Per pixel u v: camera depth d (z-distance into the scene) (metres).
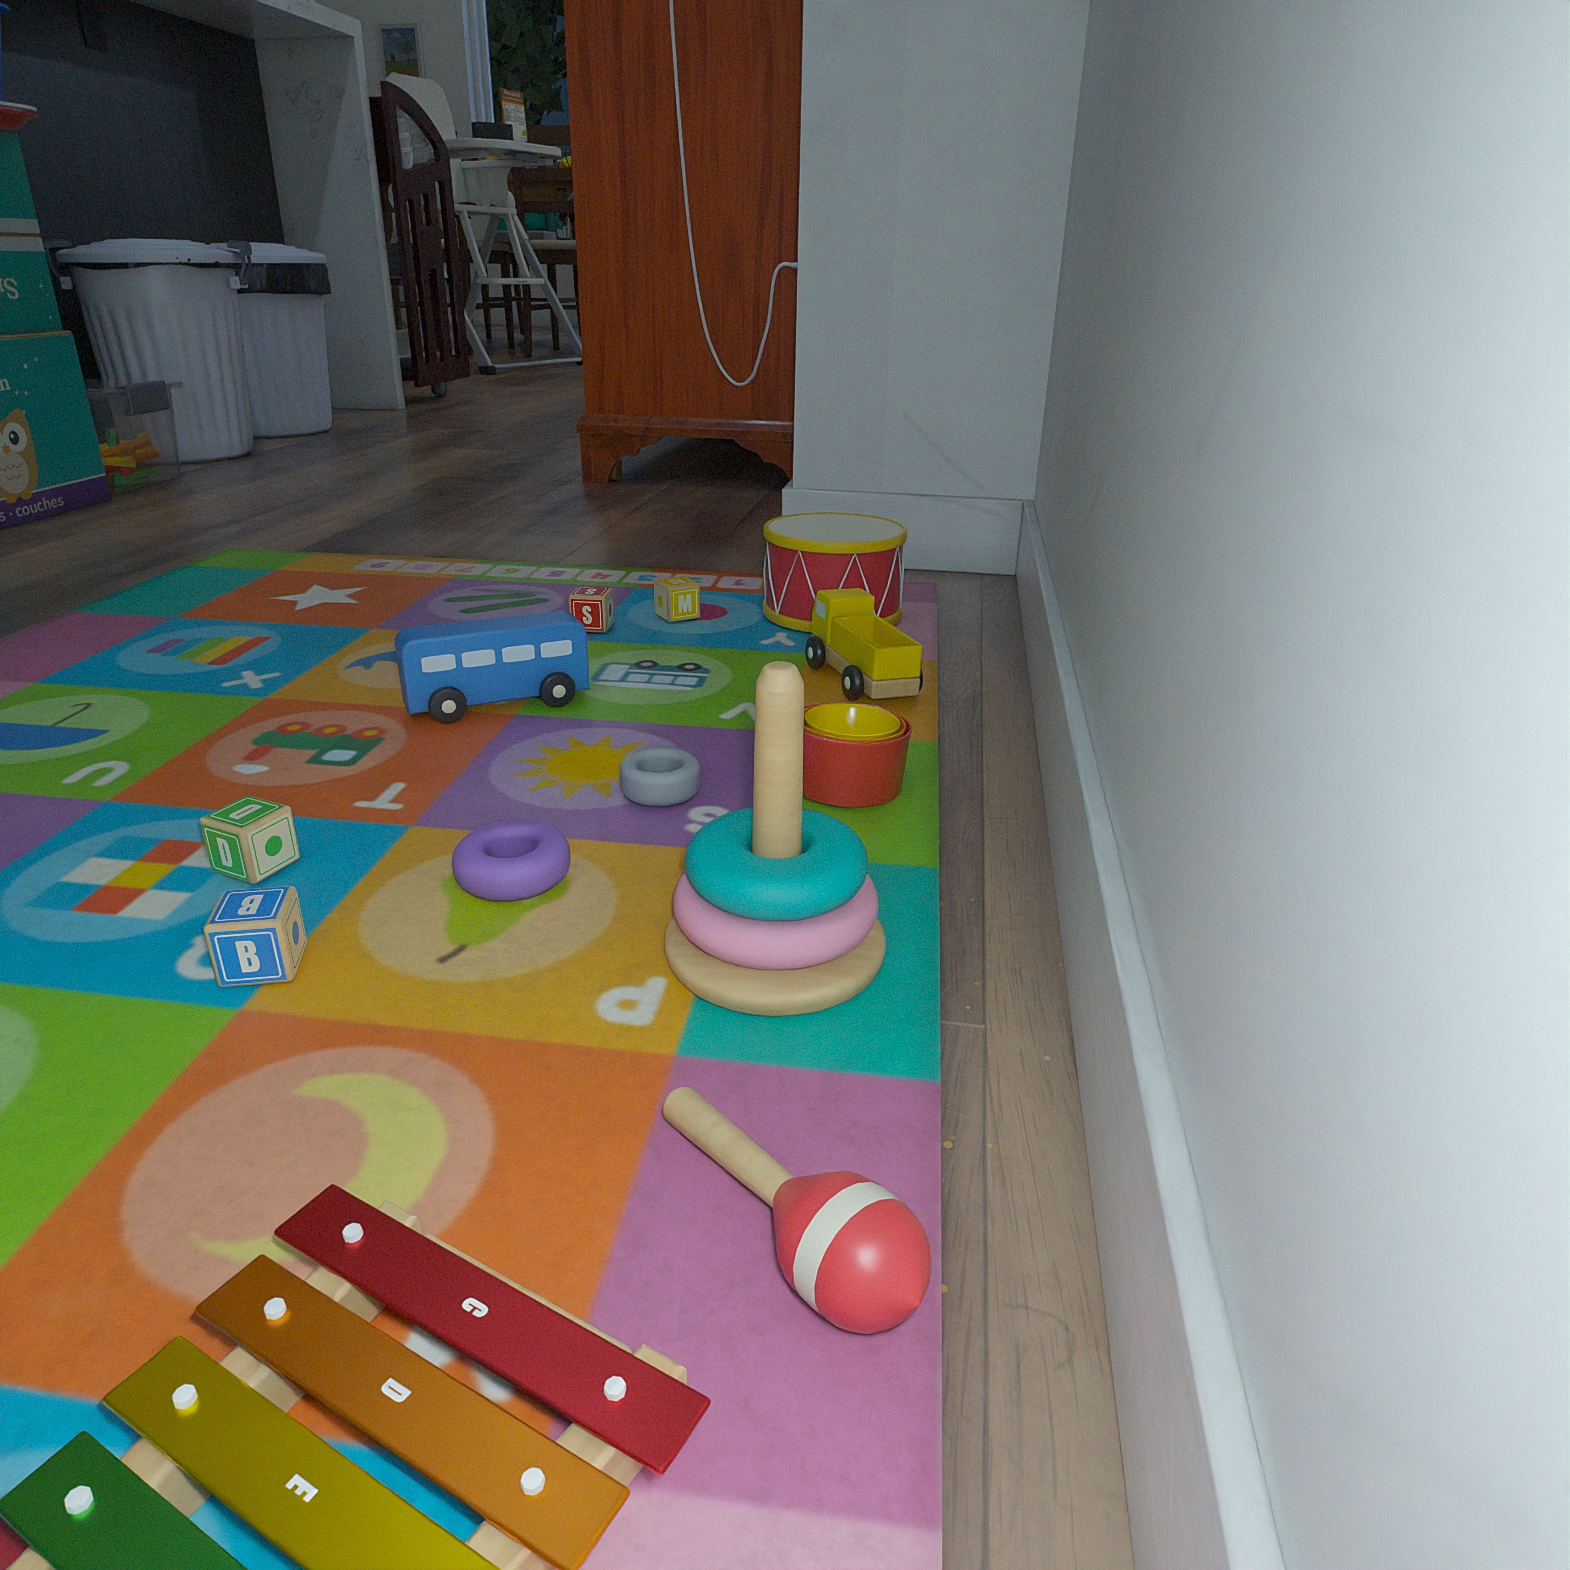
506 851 0.702
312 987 0.586
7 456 1.592
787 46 1.660
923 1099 0.516
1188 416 0.472
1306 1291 0.250
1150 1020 0.425
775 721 0.547
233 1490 0.307
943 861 0.739
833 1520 0.339
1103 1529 0.344
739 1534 0.335
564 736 0.905
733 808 0.790
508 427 2.670
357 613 1.212
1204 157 0.482
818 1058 0.541
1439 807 0.206
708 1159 0.478
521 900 0.671
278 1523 0.300
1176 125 0.560
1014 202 1.261
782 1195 0.418
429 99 4.058
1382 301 0.256
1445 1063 0.195
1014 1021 0.582
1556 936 0.164
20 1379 0.375
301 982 0.590
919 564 1.451
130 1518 0.299
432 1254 0.385
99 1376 0.377
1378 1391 0.208
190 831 0.743
